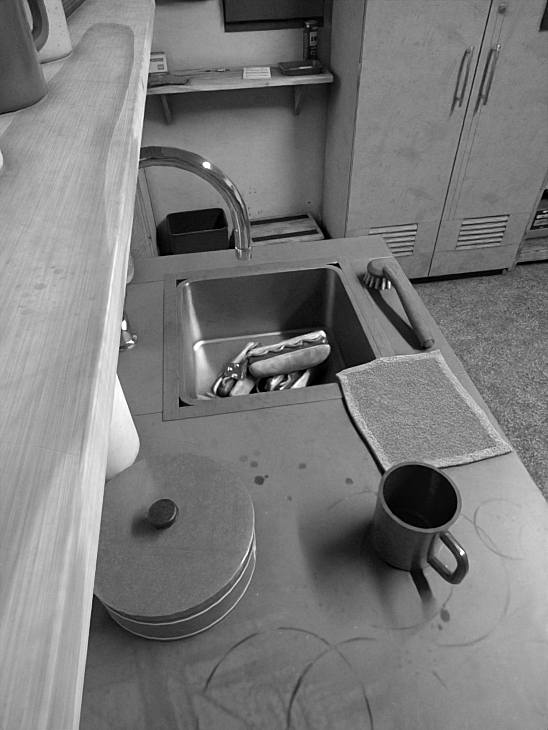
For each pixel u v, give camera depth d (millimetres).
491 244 2308
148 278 928
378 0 1577
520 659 460
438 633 477
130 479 522
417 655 464
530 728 422
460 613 490
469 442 634
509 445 636
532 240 2536
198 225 2447
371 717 430
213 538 472
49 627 94
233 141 2244
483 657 462
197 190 2374
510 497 582
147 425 671
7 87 308
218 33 1952
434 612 491
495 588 507
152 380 733
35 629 94
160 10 1872
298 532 555
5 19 292
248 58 2027
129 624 457
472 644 470
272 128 2231
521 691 442
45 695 86
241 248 704
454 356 758
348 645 471
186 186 2352
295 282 956
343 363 964
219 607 464
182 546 466
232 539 471
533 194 2156
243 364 904
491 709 433
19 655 91
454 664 458
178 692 446
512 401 1883
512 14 1663
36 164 256
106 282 177
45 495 115
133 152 278
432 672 454
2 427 130
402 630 480
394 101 1797
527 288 2406
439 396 693
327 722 428
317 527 559
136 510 494
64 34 415
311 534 553
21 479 118
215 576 446
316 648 470
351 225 2121
